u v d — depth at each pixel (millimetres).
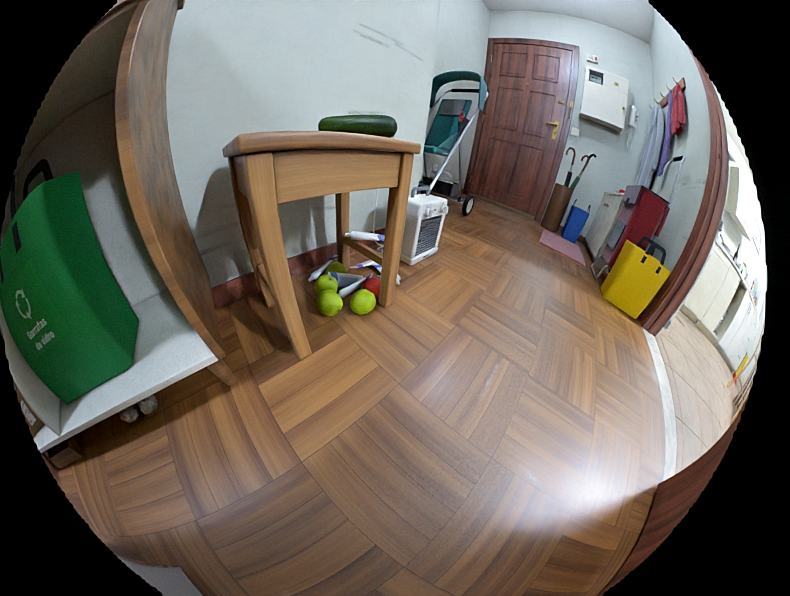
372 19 315
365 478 229
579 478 169
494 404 340
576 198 1420
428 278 701
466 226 1240
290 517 158
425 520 173
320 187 260
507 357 440
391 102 556
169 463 149
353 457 256
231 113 290
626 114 644
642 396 259
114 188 158
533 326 533
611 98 639
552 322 550
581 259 1081
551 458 225
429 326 518
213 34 139
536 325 537
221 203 383
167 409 228
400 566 108
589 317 576
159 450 157
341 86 420
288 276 285
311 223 610
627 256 557
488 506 179
